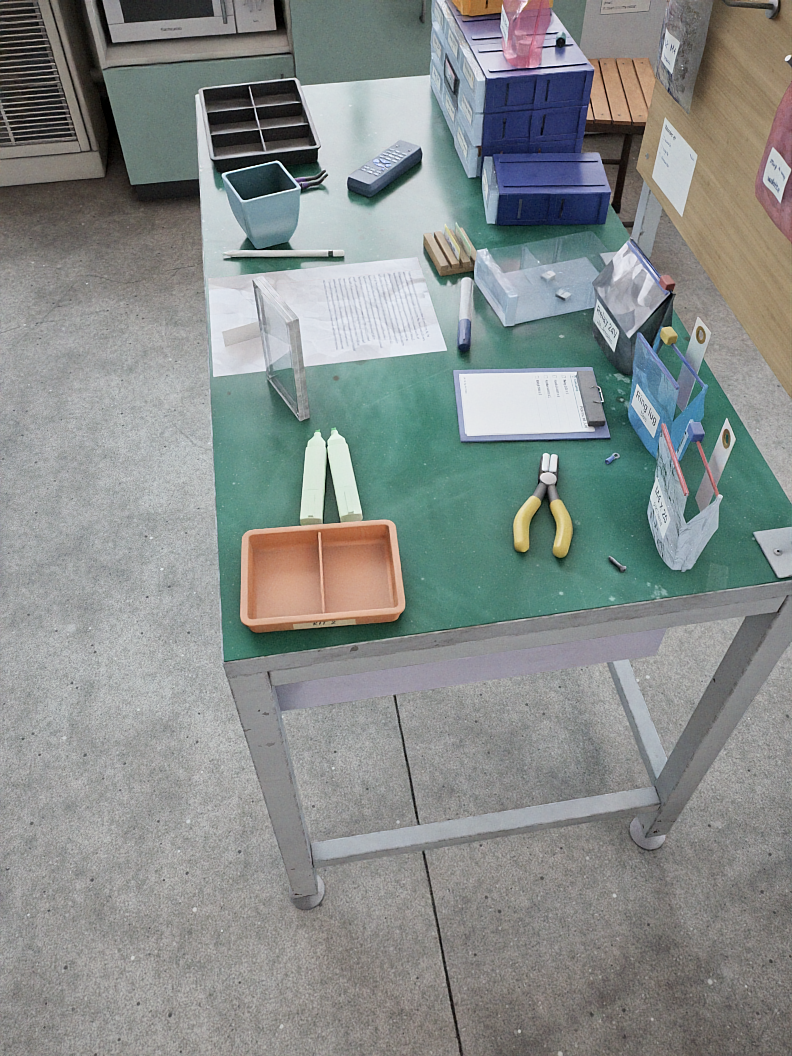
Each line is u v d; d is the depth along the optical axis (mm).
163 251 2602
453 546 917
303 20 2390
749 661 1010
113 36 2429
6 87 2632
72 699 1658
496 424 1027
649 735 1416
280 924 1399
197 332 2357
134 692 1666
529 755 1577
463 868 1452
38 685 1678
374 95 1574
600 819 1352
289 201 1212
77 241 2640
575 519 939
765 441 2075
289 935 1388
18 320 2398
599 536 924
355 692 1000
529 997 1329
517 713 1630
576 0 2465
